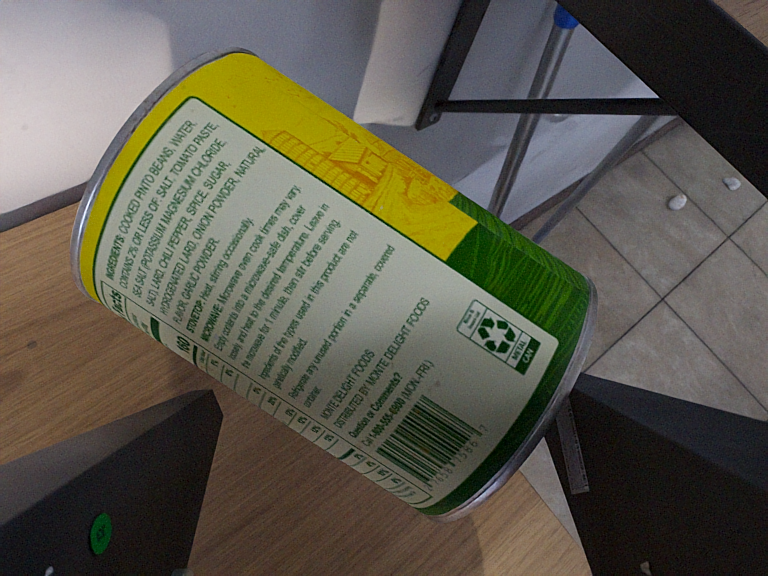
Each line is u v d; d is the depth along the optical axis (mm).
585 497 98
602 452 89
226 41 284
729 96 154
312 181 100
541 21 506
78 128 269
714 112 159
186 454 105
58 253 274
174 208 96
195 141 97
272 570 232
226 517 237
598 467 91
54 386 245
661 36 160
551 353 100
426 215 105
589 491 95
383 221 101
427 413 99
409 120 499
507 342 99
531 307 103
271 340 100
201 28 267
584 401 95
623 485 81
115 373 254
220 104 101
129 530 80
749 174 160
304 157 101
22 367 246
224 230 96
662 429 71
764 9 152
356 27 343
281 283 97
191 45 272
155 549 88
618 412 81
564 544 267
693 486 62
